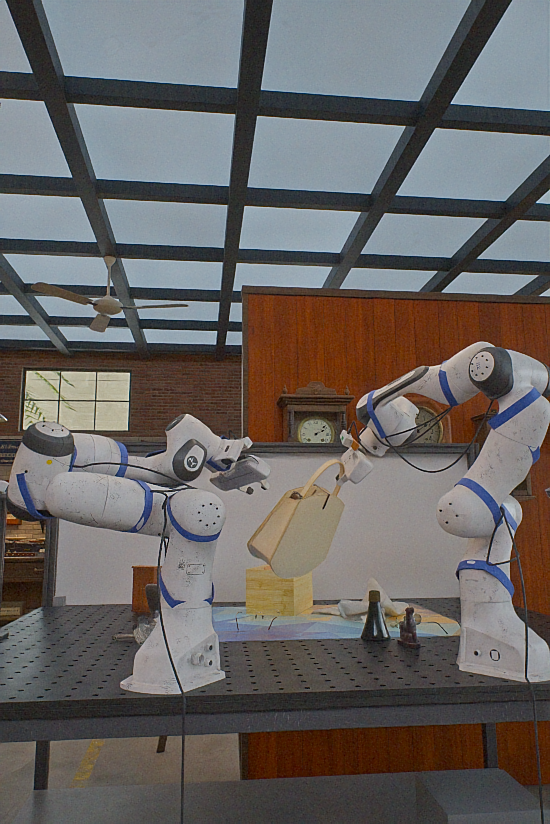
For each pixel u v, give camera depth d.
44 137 3.631
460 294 3.113
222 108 3.229
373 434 1.795
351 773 2.674
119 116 3.445
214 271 5.618
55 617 2.080
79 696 1.151
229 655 1.486
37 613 2.172
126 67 3.070
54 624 1.942
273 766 2.643
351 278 5.809
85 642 1.655
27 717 1.119
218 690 1.185
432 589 2.522
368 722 1.184
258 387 2.919
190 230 4.816
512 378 1.348
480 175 4.065
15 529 7.680
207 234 4.886
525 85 3.221
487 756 2.383
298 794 2.161
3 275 5.365
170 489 1.394
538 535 2.954
